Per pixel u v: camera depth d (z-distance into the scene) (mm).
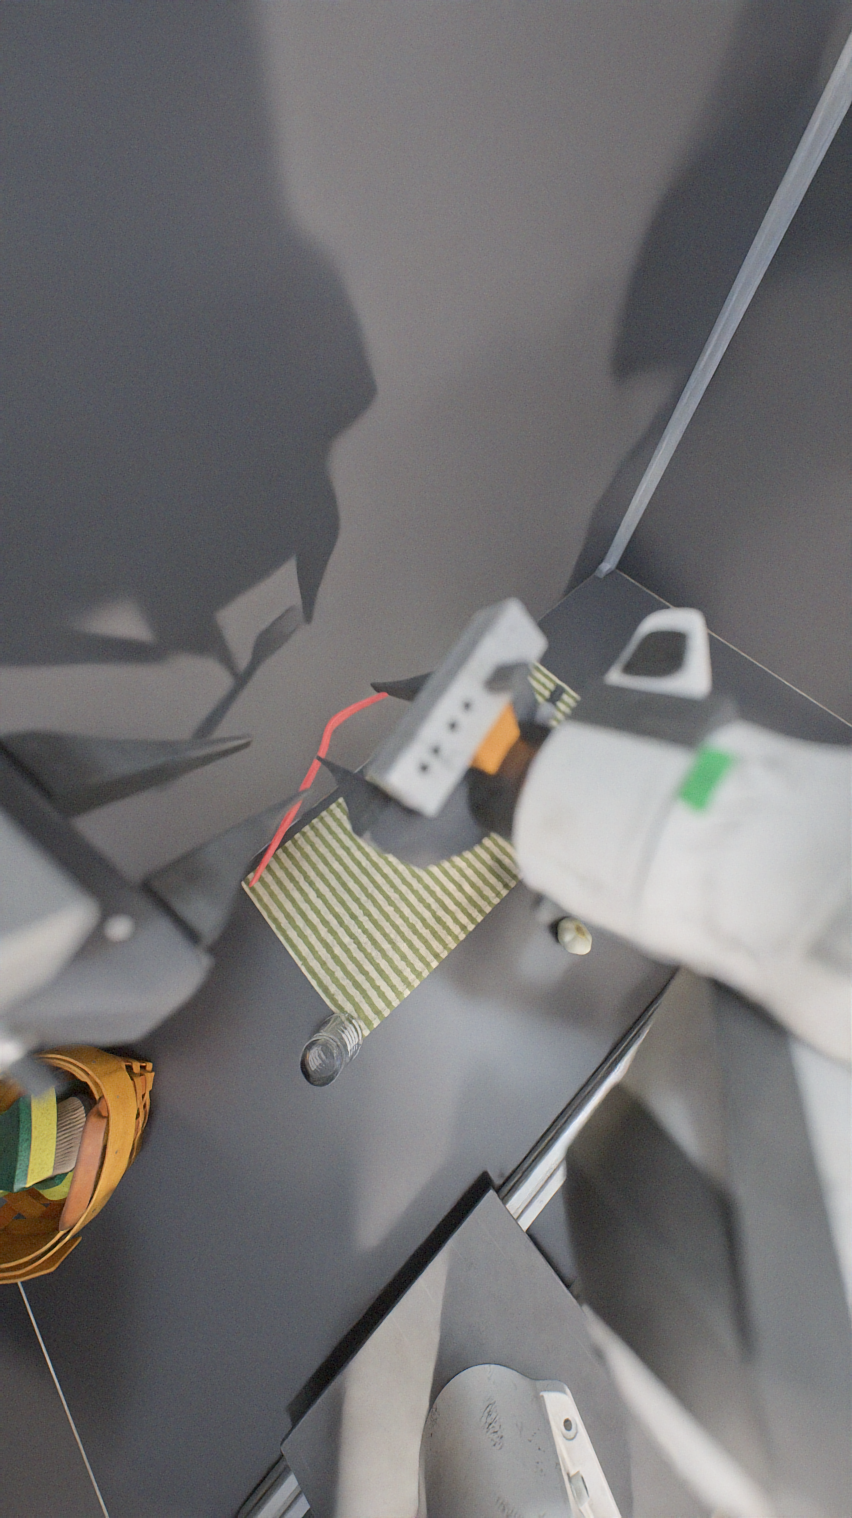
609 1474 369
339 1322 436
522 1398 375
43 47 119
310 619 353
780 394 474
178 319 175
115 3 121
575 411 402
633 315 364
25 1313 446
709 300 426
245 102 148
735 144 310
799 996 97
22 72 119
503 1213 435
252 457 232
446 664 167
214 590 273
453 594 485
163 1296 449
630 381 430
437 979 549
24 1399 405
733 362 486
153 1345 436
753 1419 83
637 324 376
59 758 161
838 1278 87
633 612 749
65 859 134
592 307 326
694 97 262
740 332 466
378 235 201
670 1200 108
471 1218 434
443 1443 359
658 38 225
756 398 491
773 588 609
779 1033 121
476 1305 411
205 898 158
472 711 154
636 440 529
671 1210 106
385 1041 526
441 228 217
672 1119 124
